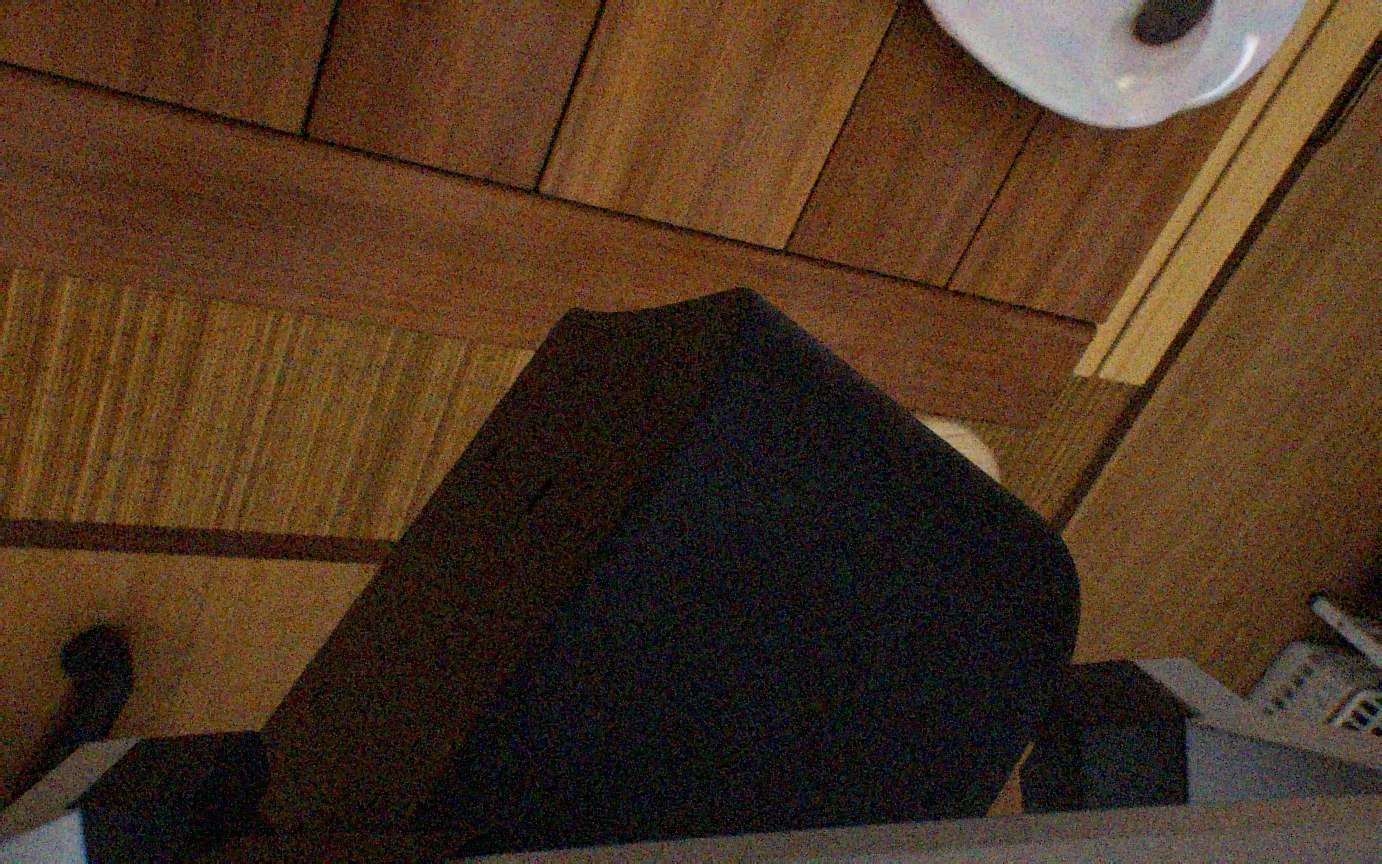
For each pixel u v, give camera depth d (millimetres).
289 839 68
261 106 334
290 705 184
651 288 419
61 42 307
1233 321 1769
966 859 60
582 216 392
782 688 93
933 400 507
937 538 98
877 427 99
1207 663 2319
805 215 428
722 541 92
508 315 402
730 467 92
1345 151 1656
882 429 100
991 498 104
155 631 1326
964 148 439
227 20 319
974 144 440
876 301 464
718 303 108
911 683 96
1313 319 1841
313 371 1225
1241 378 1854
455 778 87
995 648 98
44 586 1243
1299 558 2229
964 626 97
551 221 389
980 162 446
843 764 95
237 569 1323
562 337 186
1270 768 93
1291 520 2144
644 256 410
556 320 411
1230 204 969
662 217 404
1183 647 2250
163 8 312
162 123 327
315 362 1220
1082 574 1986
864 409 100
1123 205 487
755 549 92
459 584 129
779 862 61
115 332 1124
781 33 384
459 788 87
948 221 456
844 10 388
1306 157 1632
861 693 95
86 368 1132
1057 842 61
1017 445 1735
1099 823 64
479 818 88
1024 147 451
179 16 314
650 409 104
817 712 94
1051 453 1779
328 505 1323
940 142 434
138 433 1190
